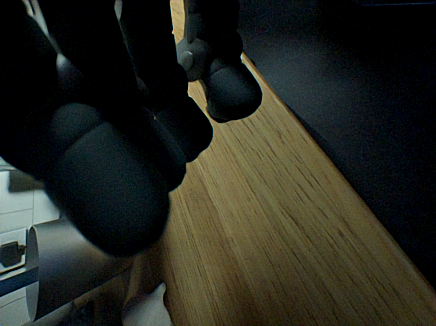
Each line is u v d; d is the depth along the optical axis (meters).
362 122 0.582
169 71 0.052
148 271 0.236
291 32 0.755
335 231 0.111
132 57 0.051
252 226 0.147
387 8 0.454
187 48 0.058
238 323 0.148
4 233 0.424
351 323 0.103
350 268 0.105
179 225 0.204
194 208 0.191
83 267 0.210
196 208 0.189
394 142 0.531
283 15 0.783
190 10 0.051
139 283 0.247
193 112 0.051
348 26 0.627
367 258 0.101
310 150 0.123
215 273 0.167
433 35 0.498
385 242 0.097
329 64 0.655
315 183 0.120
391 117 0.539
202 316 0.172
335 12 0.602
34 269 0.192
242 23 0.922
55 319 0.250
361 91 0.590
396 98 0.536
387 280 0.095
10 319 0.370
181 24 0.231
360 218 0.104
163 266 0.217
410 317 0.089
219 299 0.162
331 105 0.641
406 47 0.530
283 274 0.128
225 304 0.157
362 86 0.589
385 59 0.558
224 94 0.052
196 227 0.187
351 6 0.513
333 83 0.643
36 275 0.191
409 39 0.528
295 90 0.726
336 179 0.113
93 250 0.225
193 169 0.196
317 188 0.119
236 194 0.159
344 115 0.615
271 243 0.136
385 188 0.536
